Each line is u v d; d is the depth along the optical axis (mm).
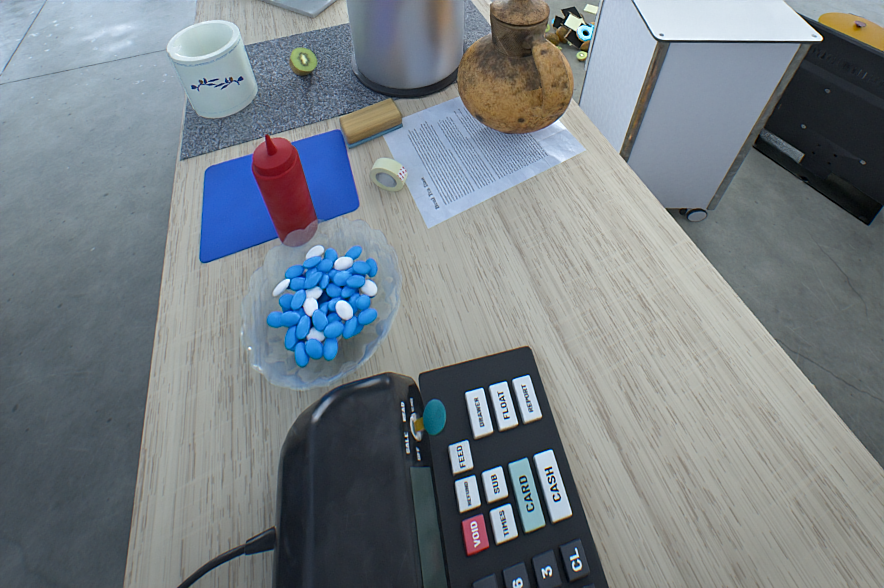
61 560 988
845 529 418
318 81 894
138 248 1545
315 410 424
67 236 1576
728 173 1474
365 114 780
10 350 1301
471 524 389
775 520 423
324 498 372
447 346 533
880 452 1145
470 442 438
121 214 1645
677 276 601
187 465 448
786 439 469
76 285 1446
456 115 828
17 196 1699
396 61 817
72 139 1919
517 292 582
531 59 699
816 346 1332
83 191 1719
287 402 489
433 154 757
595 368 517
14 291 1430
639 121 1326
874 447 1152
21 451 1129
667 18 1216
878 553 407
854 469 451
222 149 760
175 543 407
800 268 1515
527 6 672
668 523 420
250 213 665
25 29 2542
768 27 1188
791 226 1636
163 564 397
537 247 630
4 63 2307
